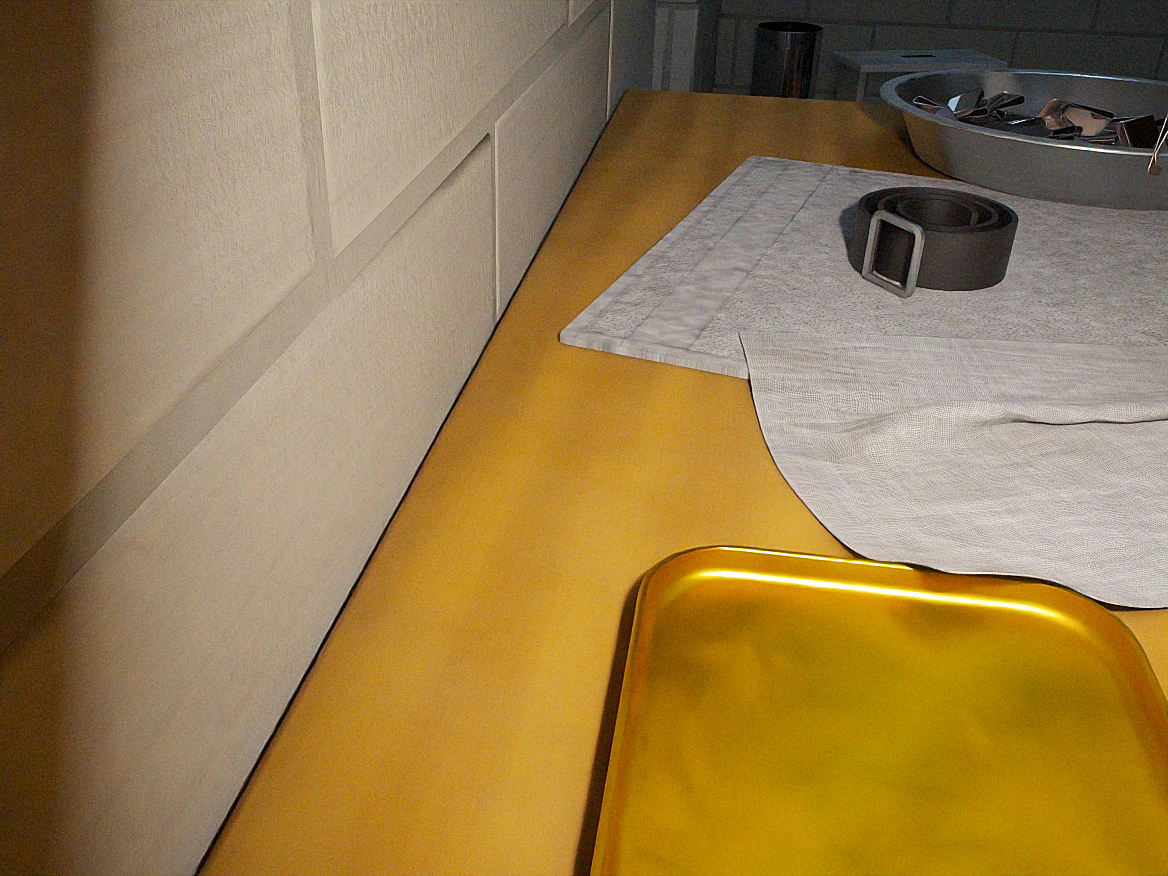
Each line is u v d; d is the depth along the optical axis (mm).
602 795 292
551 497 418
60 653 208
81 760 219
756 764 299
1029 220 717
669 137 895
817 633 348
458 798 289
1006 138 716
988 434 466
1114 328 565
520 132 593
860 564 363
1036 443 460
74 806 218
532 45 603
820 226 696
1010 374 512
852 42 3703
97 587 218
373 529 394
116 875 237
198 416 256
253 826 280
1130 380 510
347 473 360
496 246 563
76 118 197
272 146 280
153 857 253
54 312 196
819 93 3797
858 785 293
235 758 293
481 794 291
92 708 221
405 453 426
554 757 303
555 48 680
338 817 283
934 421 454
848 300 589
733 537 398
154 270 228
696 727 310
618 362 523
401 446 419
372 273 366
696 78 2602
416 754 302
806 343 536
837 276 620
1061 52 3627
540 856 274
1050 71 940
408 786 292
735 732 309
